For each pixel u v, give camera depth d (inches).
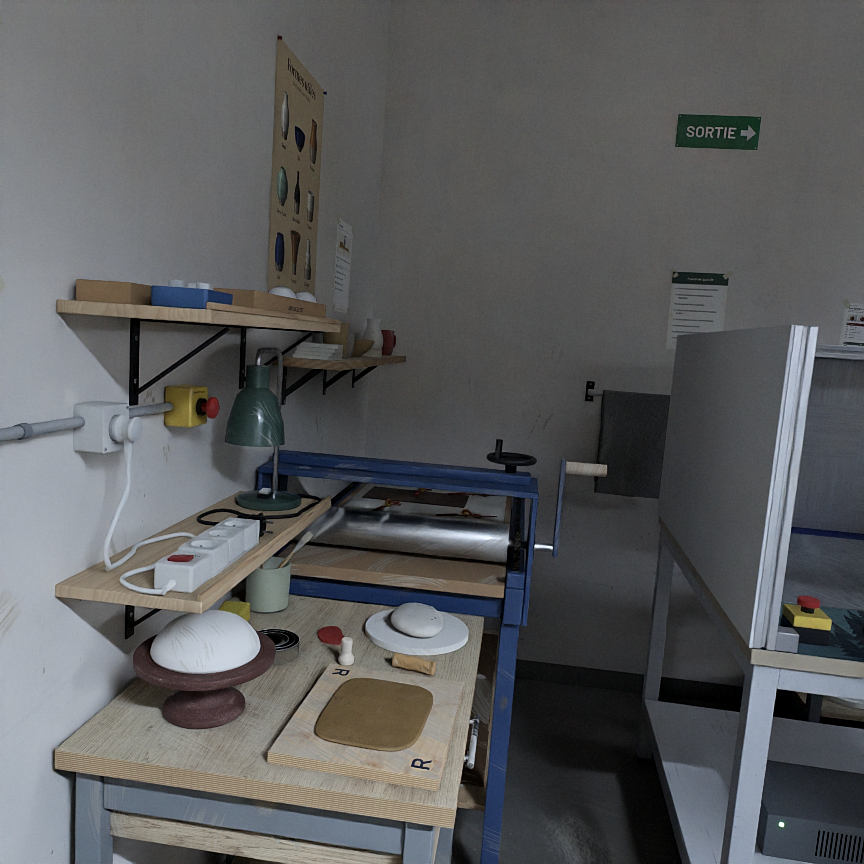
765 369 55.54
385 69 111.68
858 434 92.13
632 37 108.03
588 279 112.90
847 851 67.29
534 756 99.02
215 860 68.91
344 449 106.32
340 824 41.15
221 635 44.33
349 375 105.48
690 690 118.36
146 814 42.68
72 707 43.42
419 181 114.42
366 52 99.29
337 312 95.87
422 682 50.86
